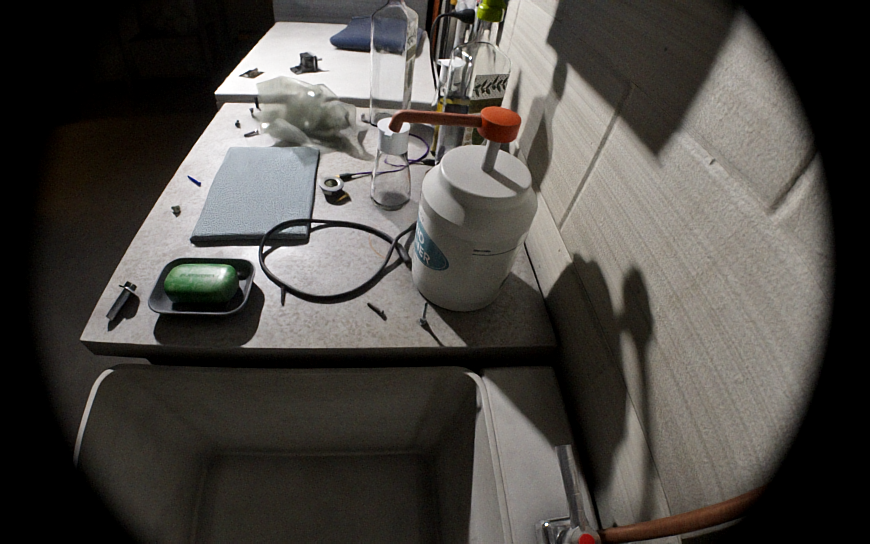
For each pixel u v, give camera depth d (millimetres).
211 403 452
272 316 429
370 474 610
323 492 580
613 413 343
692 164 252
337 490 585
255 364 495
